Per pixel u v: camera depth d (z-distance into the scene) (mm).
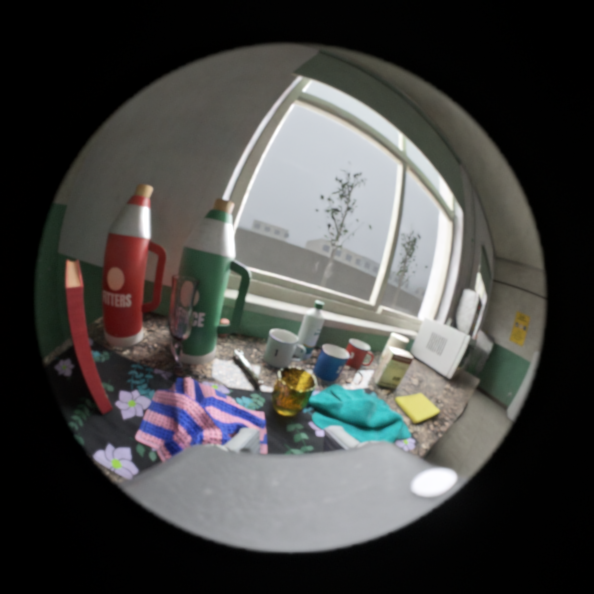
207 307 330
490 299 1966
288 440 221
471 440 525
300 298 745
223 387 307
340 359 435
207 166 421
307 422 275
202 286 309
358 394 387
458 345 563
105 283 209
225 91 289
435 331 736
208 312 335
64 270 255
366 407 301
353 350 565
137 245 246
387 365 460
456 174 753
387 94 400
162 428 148
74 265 103
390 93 395
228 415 216
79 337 77
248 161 534
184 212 448
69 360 96
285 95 403
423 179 780
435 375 608
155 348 322
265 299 661
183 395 194
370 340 798
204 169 422
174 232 456
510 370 938
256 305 573
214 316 354
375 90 383
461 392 425
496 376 1297
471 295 934
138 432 112
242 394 307
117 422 101
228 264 345
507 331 1325
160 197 402
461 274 1006
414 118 504
